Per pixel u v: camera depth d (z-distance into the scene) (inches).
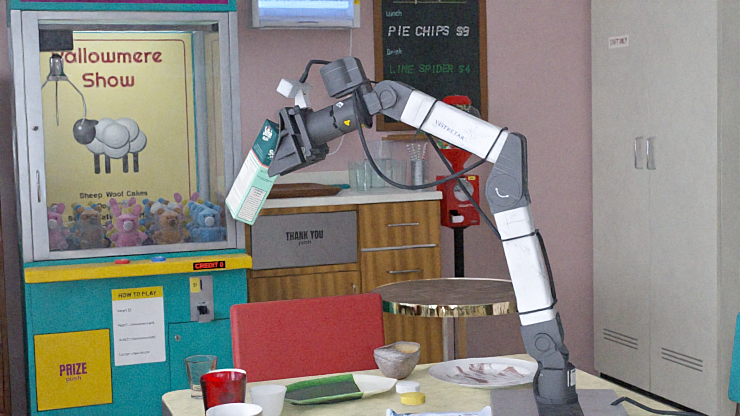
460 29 188.91
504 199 70.86
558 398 71.69
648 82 180.79
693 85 169.26
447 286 159.37
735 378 88.19
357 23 178.45
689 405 174.48
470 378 82.00
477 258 193.41
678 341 176.42
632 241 187.62
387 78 185.07
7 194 166.29
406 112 72.40
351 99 73.74
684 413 71.09
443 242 191.00
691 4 168.70
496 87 192.33
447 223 179.25
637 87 183.80
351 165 184.36
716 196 165.30
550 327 71.33
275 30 178.39
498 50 191.96
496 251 194.56
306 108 76.02
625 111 187.62
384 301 147.91
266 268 159.62
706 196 167.60
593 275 200.41
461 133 72.01
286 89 74.26
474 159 191.88
